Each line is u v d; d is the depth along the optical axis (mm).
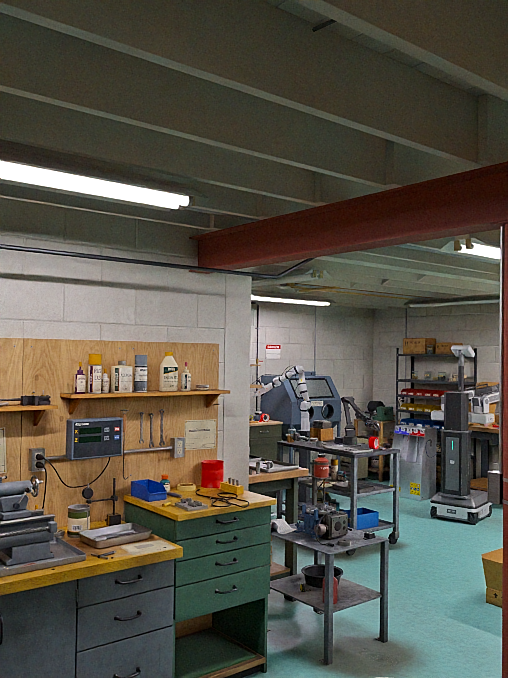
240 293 4040
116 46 1456
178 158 2486
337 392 8356
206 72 1584
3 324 3149
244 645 3612
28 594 2587
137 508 3418
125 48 1465
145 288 3634
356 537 3923
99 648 2772
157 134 2430
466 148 2252
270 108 2239
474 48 1573
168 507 3244
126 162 2351
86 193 2544
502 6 1651
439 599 4576
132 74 1913
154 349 3641
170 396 3703
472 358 8303
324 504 3981
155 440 3641
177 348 3734
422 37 1448
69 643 2690
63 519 3309
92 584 2755
